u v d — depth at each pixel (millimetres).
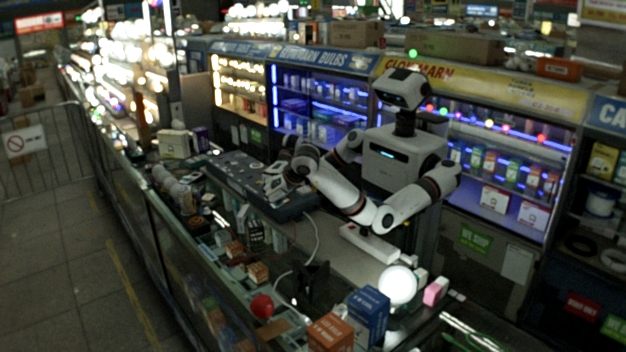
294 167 906
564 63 1582
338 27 2680
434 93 1975
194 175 1649
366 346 808
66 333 1917
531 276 1775
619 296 1439
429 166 1239
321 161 947
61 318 2022
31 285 2271
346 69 2477
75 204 3387
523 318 1907
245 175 1517
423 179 1162
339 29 2681
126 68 2690
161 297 2264
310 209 1341
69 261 2556
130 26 2677
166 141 1881
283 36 3368
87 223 3066
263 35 3510
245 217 1254
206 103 4347
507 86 1698
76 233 2913
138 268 2524
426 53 2259
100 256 2634
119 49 2932
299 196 1346
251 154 3977
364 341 808
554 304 1736
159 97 2217
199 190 1480
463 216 2032
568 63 1566
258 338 870
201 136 1944
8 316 1973
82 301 2179
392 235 2545
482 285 2047
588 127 1385
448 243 2172
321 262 1103
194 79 4143
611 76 1865
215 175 1637
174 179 1398
